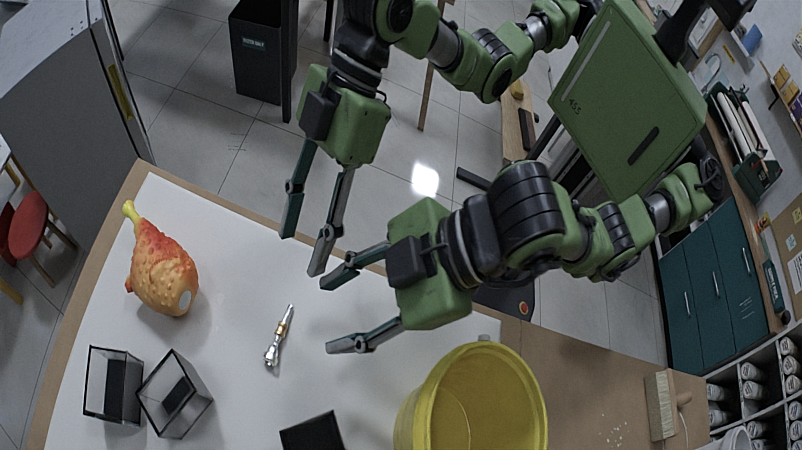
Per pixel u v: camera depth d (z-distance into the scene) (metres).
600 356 0.640
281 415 0.454
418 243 0.310
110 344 0.407
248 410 0.443
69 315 0.393
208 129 1.565
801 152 0.966
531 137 1.807
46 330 0.898
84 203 0.880
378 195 1.657
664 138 0.487
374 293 0.579
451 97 2.146
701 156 0.446
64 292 0.999
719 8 0.312
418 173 1.785
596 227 0.387
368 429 0.478
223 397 0.439
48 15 0.583
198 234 0.535
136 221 0.438
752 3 0.266
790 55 1.017
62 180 0.751
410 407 0.418
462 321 0.598
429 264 0.304
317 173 1.621
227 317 0.492
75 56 0.609
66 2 0.622
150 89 1.575
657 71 0.462
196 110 1.596
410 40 0.355
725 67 1.778
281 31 1.310
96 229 0.985
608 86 0.567
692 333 1.493
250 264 0.541
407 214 0.335
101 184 0.916
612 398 0.600
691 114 0.423
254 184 1.505
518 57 0.550
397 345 0.549
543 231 0.245
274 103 1.731
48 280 0.941
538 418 0.357
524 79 2.536
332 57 0.339
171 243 0.439
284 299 0.532
